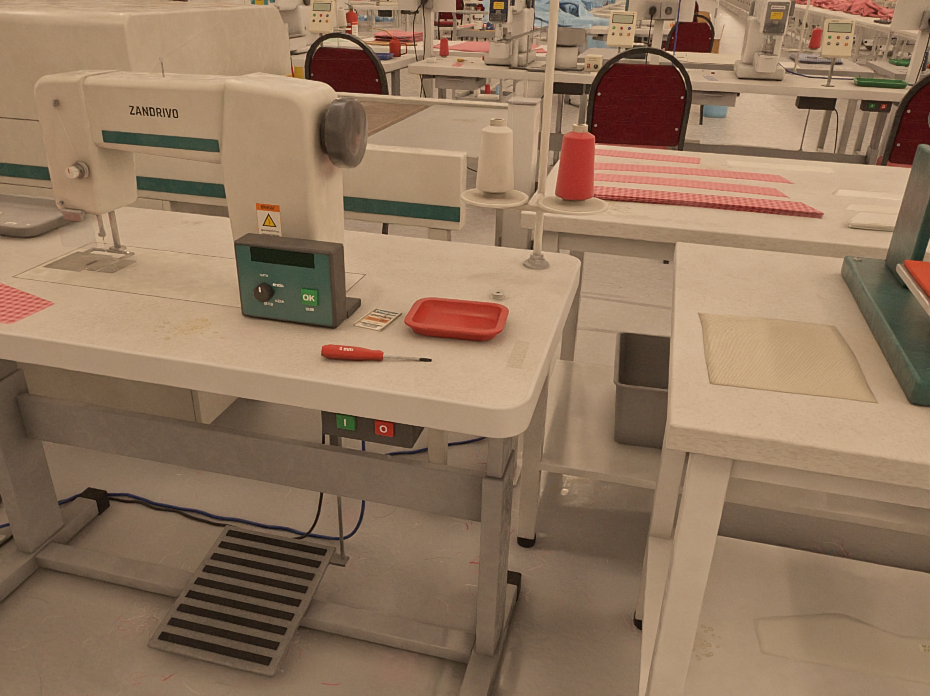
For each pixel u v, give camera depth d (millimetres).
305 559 1579
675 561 846
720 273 1130
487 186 1118
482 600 1364
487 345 980
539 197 1178
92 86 1029
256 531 1646
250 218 1042
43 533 1661
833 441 721
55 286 1120
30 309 1039
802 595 1315
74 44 1585
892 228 1343
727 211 1439
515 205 1113
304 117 963
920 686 1151
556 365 2070
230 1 7897
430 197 1531
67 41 1586
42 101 1054
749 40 3809
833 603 1300
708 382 821
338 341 979
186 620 1469
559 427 1785
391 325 1028
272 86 967
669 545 1422
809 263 1182
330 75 3593
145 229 1373
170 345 955
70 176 1061
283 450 1417
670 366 882
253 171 1011
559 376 2014
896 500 757
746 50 3835
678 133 3358
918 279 868
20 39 1611
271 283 1001
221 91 986
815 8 14346
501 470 1242
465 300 1062
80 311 1042
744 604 1292
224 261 1235
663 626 889
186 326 1007
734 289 1073
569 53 3929
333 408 893
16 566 1599
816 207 1482
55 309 1045
